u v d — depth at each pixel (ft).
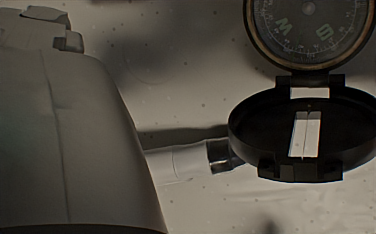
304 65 0.591
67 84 0.257
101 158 0.211
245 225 0.727
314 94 0.642
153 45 0.711
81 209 0.185
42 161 0.195
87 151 0.211
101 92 0.264
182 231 0.771
